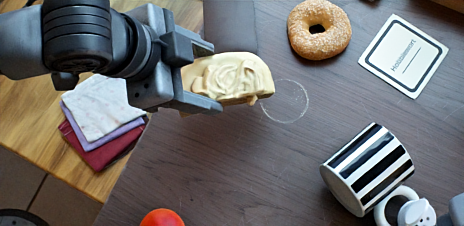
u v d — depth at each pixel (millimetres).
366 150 1013
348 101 1124
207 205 1076
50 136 1409
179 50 920
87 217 1842
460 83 1131
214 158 1098
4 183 1872
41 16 839
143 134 1112
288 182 1086
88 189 1376
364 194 1003
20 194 1862
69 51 805
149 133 1112
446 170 1088
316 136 1107
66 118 1416
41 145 1404
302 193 1080
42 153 1399
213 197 1080
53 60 817
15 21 833
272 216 1070
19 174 1879
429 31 1159
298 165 1094
